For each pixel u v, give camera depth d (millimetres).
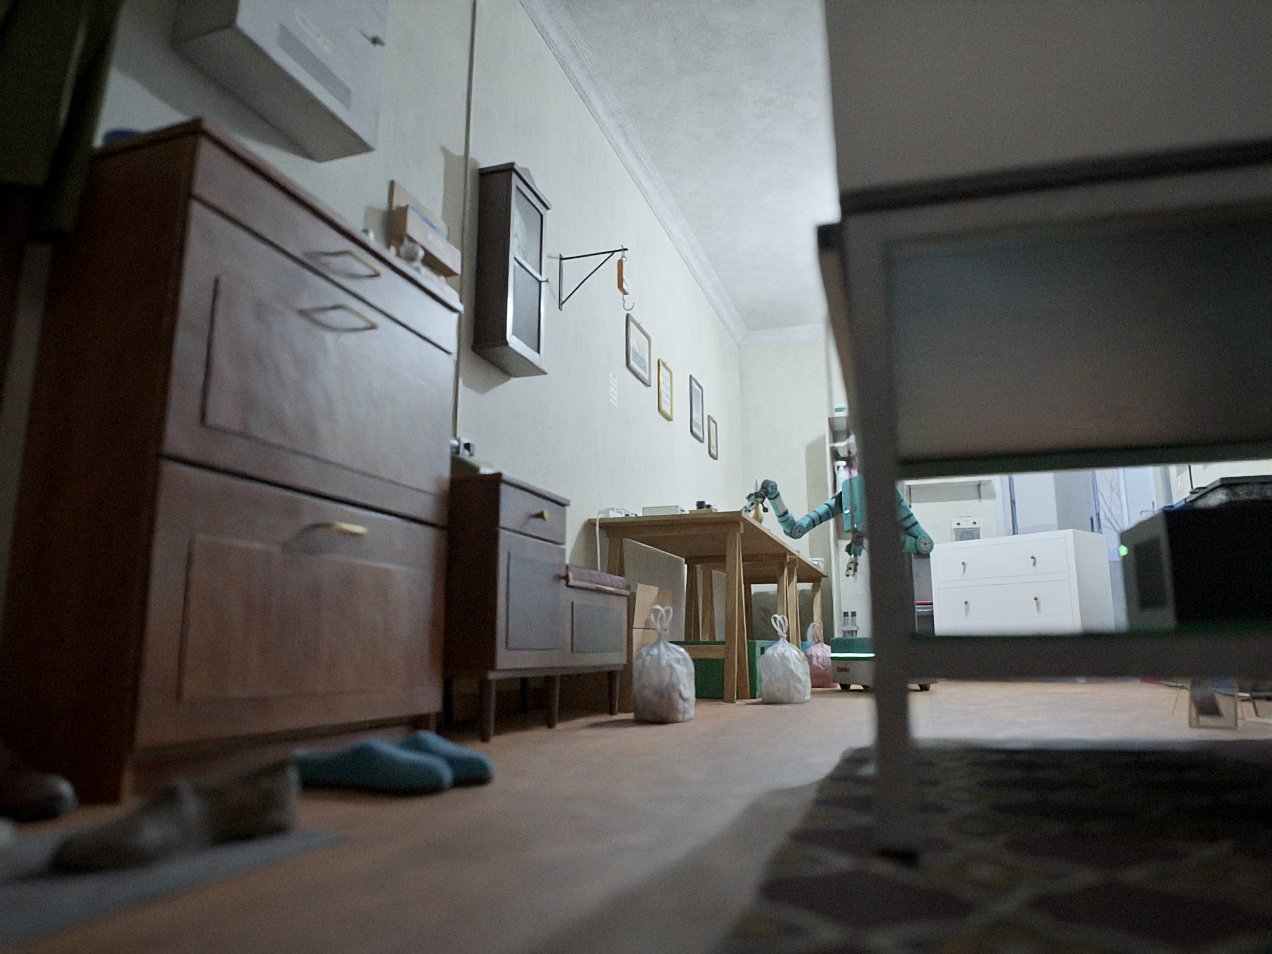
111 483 1250
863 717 2625
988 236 935
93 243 1361
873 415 918
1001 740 1934
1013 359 1464
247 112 1859
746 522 3620
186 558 1260
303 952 600
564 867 850
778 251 5720
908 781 842
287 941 622
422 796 1257
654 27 3613
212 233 1345
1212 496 3088
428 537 1907
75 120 1321
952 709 2895
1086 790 1225
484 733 1978
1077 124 894
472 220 2849
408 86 2508
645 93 4061
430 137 2616
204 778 1324
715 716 2721
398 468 1806
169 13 1655
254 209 1440
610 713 2799
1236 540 1250
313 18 1832
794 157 4604
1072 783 1290
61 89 1221
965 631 852
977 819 1040
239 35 1633
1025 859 838
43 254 1380
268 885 771
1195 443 2078
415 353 1902
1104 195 888
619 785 1364
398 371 1828
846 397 1594
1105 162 884
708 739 2042
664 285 5131
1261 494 2925
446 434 2009
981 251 1060
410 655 1803
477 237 2870
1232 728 2037
